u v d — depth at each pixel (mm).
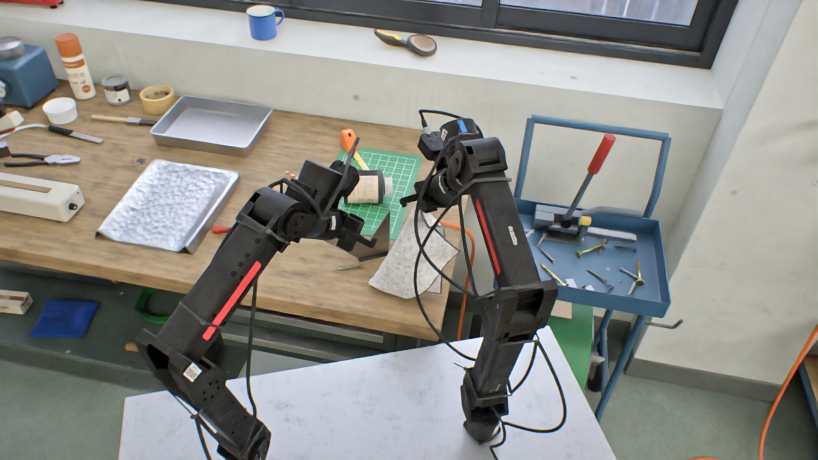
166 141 1792
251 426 994
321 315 1398
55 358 2230
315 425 1203
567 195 1982
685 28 1821
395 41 1873
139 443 1166
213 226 1523
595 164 1450
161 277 1432
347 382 1277
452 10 1898
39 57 1911
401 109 1899
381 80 1847
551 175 1944
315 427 1200
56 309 2141
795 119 1491
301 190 872
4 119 1389
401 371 1300
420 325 1350
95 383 2159
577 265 1554
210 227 1552
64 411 2077
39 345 2047
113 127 1872
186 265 1461
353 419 1215
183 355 788
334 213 992
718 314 1961
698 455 2024
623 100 1728
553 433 1205
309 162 912
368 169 1736
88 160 1749
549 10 1878
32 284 2241
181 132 1859
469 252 2238
